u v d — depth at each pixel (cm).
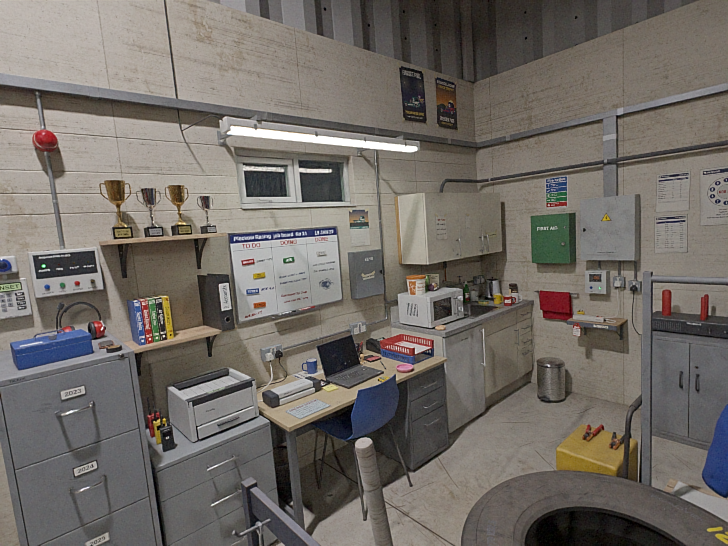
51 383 155.1
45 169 200.0
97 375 164.9
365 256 330.1
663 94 317.4
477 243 389.8
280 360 291.7
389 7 356.1
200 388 230.6
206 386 233.5
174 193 225.4
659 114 320.9
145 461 178.0
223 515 210.1
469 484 273.4
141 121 227.1
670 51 310.8
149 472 179.3
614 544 173.3
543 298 400.7
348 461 311.4
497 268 444.3
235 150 269.6
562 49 373.7
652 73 320.8
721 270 305.5
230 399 219.9
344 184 333.8
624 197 333.8
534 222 391.4
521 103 400.9
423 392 293.5
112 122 217.9
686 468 272.8
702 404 288.2
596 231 352.8
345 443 335.2
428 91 388.3
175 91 236.7
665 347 300.2
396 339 334.1
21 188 194.1
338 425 274.5
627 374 362.6
